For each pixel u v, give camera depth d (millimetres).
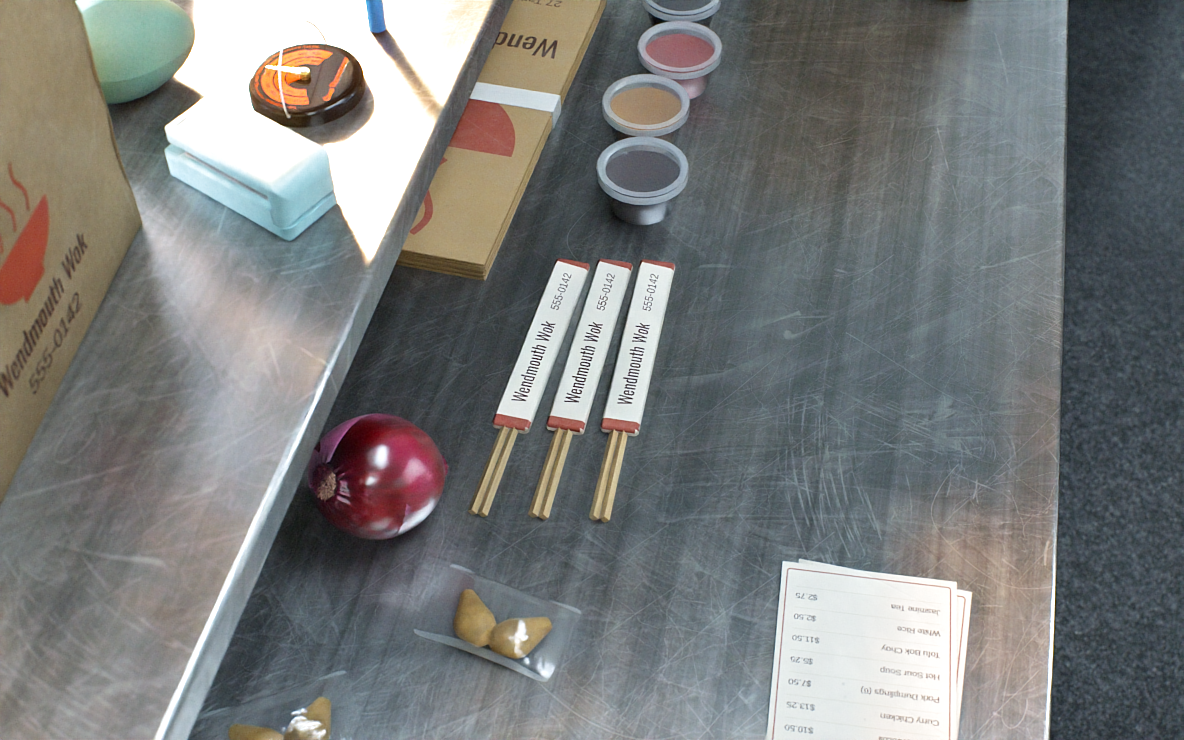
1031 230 1044
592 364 955
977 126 1118
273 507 632
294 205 717
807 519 883
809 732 789
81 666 574
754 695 807
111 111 797
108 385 669
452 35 839
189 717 575
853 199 1065
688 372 959
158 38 772
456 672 817
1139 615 1832
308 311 699
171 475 636
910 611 838
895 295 1003
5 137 590
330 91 792
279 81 772
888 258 1026
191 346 685
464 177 1059
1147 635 1813
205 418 656
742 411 937
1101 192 2341
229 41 837
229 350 683
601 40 1190
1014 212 1056
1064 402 2058
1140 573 1873
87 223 678
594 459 913
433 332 983
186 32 790
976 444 919
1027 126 1119
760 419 933
